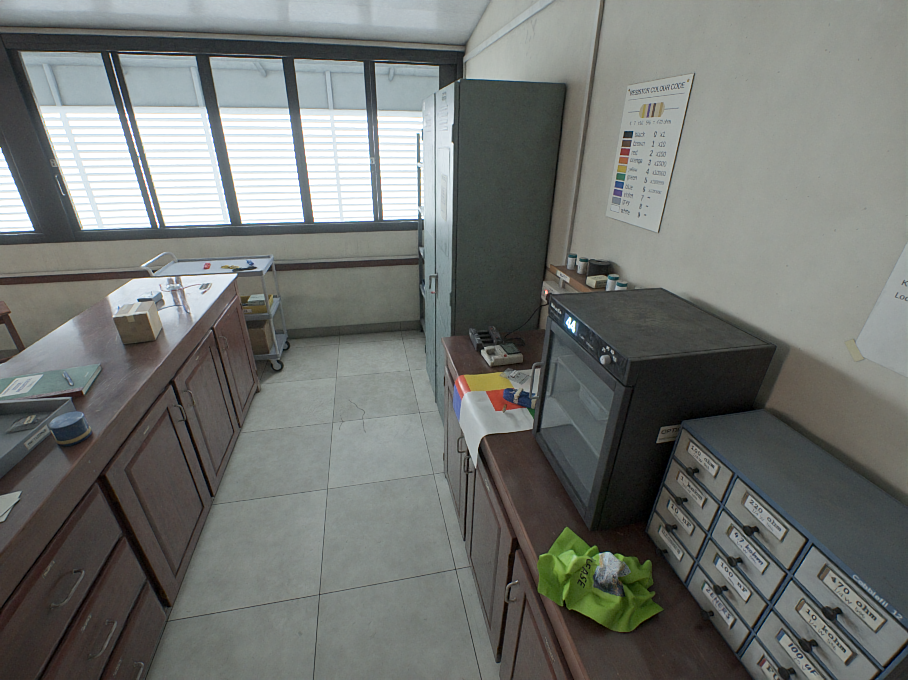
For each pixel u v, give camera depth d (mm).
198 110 3860
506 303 2085
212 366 2191
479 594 1611
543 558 903
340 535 1987
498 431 1353
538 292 2096
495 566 1334
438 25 2808
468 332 2114
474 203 1829
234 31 2786
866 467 744
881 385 712
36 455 1160
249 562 1849
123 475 1353
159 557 1523
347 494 2218
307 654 1519
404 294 3956
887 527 618
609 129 1439
